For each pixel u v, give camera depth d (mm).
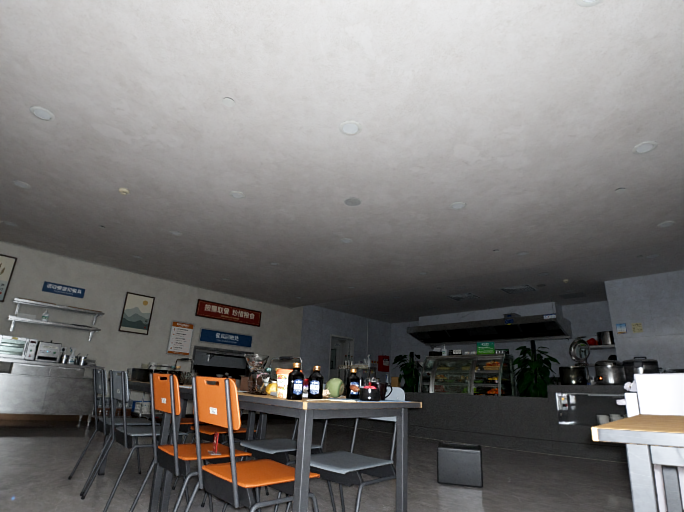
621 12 1703
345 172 3246
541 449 4963
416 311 9851
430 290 7696
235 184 3533
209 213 4183
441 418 6114
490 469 3872
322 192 3606
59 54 2109
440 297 8238
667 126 2427
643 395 1761
